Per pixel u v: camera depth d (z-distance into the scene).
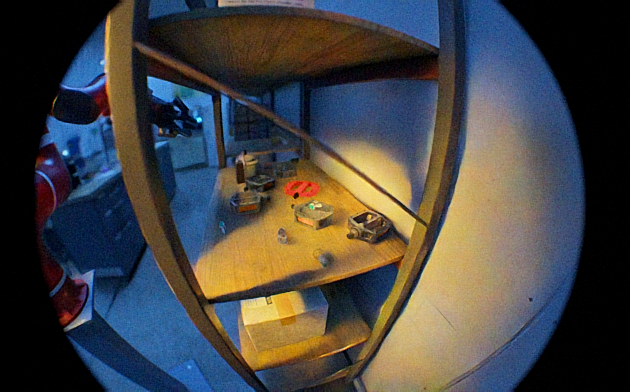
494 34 0.162
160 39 0.158
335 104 0.773
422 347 0.425
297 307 0.544
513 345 0.183
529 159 0.178
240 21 0.169
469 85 0.248
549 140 0.140
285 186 0.707
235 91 0.165
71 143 2.987
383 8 0.366
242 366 0.398
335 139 0.831
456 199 0.334
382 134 0.534
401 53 0.280
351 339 0.620
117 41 0.095
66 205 0.882
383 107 0.502
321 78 0.712
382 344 0.630
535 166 0.170
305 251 0.440
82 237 1.036
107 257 1.201
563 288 0.123
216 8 0.139
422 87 0.356
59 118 0.188
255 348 0.580
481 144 0.259
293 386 0.775
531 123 0.162
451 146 0.280
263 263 0.403
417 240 0.376
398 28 0.353
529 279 0.181
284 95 1.627
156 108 0.399
